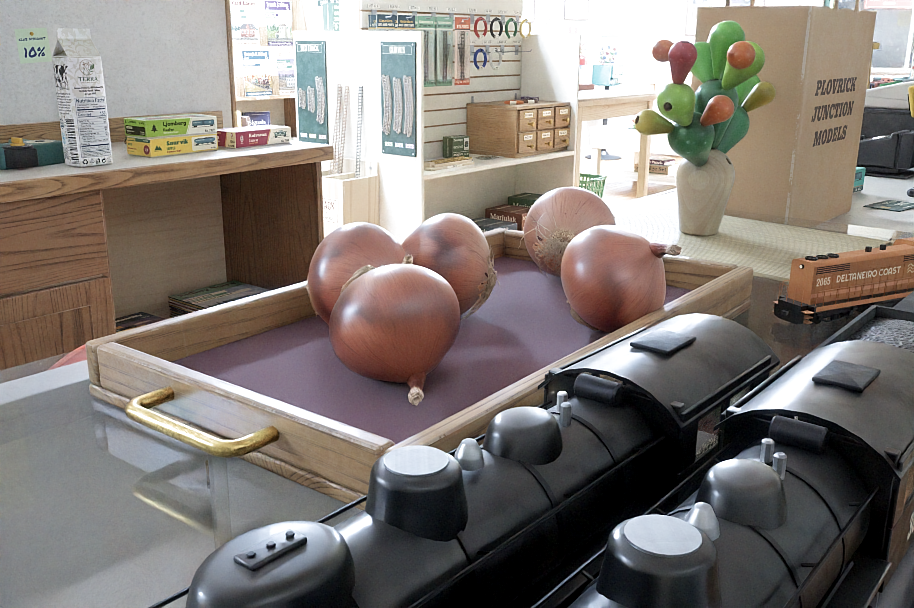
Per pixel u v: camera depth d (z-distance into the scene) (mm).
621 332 536
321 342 586
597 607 196
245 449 407
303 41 4161
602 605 196
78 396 569
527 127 4489
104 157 1811
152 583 670
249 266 2477
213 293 2346
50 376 575
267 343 584
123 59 2221
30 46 2041
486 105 4518
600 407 298
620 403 301
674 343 331
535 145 4573
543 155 4612
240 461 691
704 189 923
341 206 3910
